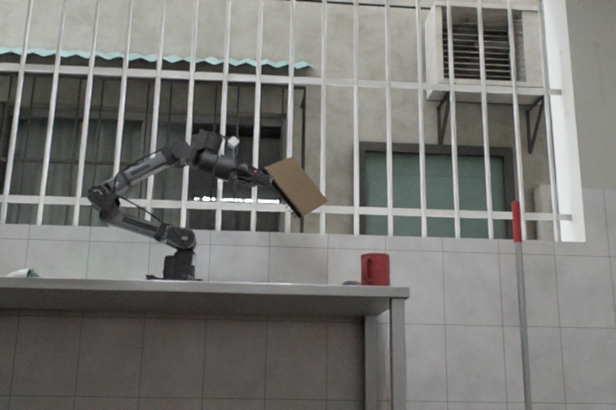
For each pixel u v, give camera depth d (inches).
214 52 182.78
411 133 181.46
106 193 81.09
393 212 101.66
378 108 182.48
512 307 95.68
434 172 178.03
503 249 97.64
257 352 91.52
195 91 179.66
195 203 99.69
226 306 84.36
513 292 96.22
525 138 183.64
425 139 181.35
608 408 93.29
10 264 91.84
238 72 181.91
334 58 185.05
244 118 183.06
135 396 88.97
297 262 94.90
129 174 82.71
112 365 89.69
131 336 90.77
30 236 92.95
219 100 179.57
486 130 105.86
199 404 89.34
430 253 96.67
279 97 181.07
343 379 91.52
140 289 72.16
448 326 94.34
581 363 94.51
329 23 187.49
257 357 91.36
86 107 101.80
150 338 90.90
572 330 95.54
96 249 93.20
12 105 177.60
